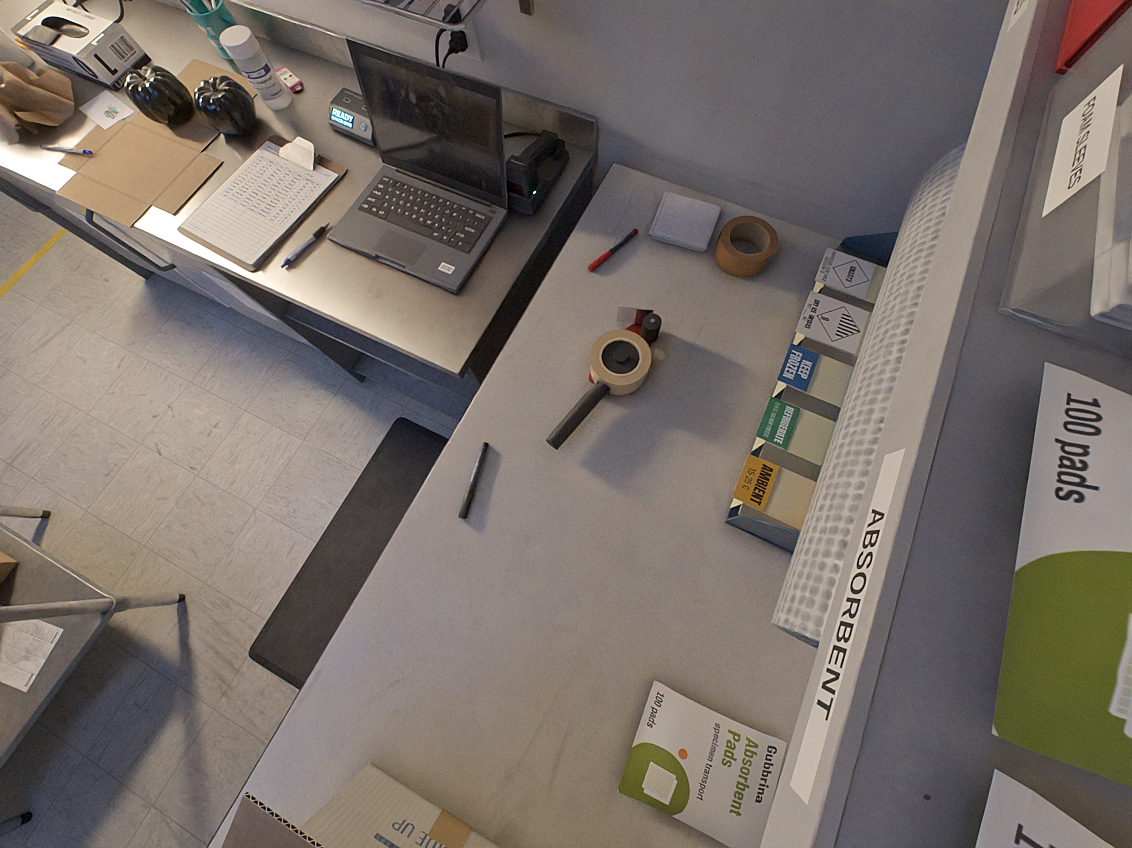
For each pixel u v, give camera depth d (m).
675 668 0.642
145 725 1.432
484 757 0.615
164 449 1.722
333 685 0.647
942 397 0.191
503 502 0.723
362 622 0.673
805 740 0.170
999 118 0.245
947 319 0.206
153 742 1.417
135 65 1.056
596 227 0.888
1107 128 0.186
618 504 0.717
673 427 0.754
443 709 0.634
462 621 0.669
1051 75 0.249
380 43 0.974
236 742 1.410
